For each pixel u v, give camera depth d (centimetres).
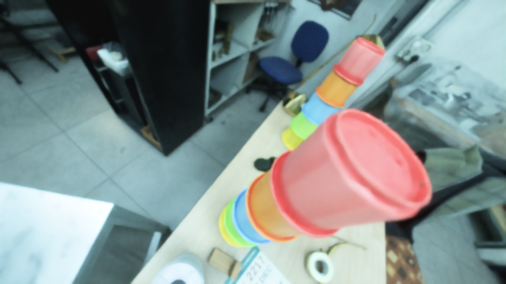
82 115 115.8
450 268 119.3
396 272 58.9
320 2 141.1
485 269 127.5
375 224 43.0
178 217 94.2
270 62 156.6
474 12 59.6
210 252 29.7
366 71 29.1
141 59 55.5
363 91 104.4
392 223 77.0
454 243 136.3
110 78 96.9
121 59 78.9
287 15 164.2
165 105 82.0
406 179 7.9
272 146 50.4
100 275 69.3
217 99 137.2
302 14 156.4
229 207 29.4
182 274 18.1
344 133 8.6
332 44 159.6
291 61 195.1
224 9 116.0
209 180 113.8
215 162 123.7
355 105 113.2
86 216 29.7
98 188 90.8
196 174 113.8
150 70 61.6
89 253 27.2
